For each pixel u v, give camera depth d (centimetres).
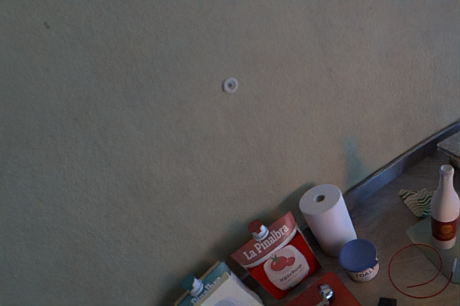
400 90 81.3
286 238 66.5
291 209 77.6
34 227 21.7
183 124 40.7
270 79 49.8
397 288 76.6
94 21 15.8
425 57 79.1
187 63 34.0
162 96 33.9
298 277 76.4
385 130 88.0
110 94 25.3
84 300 36.0
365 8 53.3
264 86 49.8
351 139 79.6
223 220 61.2
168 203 46.8
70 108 20.2
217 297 57.5
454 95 103.2
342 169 84.3
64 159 23.1
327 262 83.4
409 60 75.4
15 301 20.5
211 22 32.1
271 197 69.6
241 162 56.8
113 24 18.6
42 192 21.4
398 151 99.6
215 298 57.1
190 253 57.5
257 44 42.2
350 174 88.3
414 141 103.0
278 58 47.8
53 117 18.2
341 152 79.8
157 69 30.0
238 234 67.2
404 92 83.1
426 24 69.7
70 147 23.3
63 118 19.9
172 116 37.9
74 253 31.2
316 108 63.9
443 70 89.2
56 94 16.9
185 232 53.8
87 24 15.2
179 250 54.5
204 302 54.8
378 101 77.8
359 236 88.4
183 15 27.2
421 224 89.1
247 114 51.0
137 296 48.8
